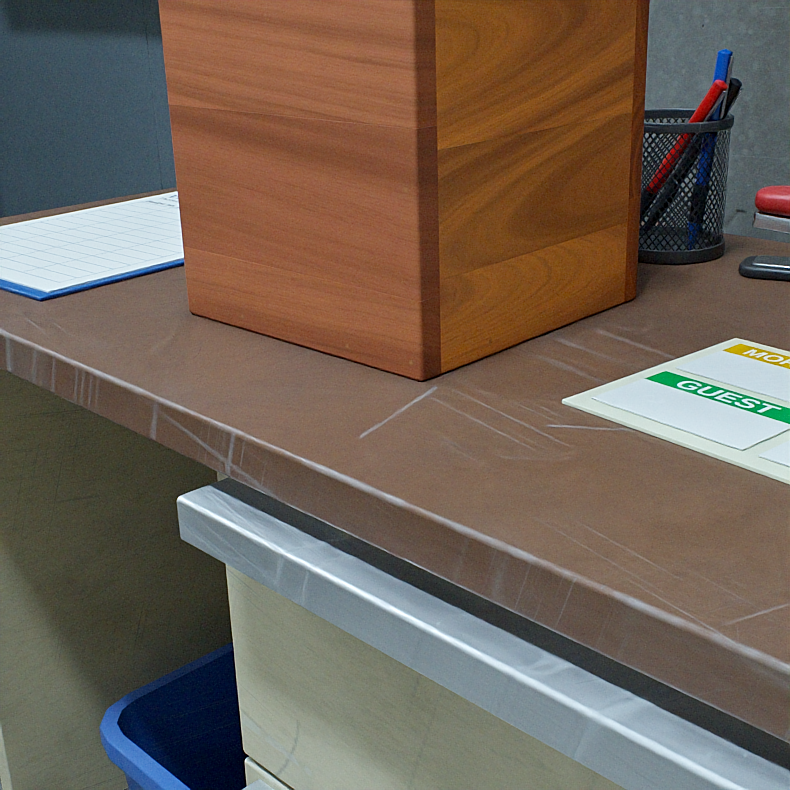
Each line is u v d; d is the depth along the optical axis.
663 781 0.379
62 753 1.153
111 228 0.943
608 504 0.454
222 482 0.580
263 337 0.670
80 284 0.782
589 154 0.650
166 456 1.155
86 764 1.178
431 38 0.537
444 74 0.549
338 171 0.588
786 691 0.350
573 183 0.645
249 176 0.639
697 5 0.875
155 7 1.486
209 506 0.555
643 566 0.407
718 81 0.758
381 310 0.595
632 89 0.666
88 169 1.723
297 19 0.578
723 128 0.775
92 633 1.144
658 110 0.838
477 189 0.586
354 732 0.570
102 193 1.712
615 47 0.645
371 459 0.502
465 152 0.573
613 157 0.668
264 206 0.638
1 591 1.060
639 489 0.466
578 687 0.409
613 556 0.415
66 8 1.643
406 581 0.483
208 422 0.552
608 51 0.641
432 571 0.459
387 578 0.485
